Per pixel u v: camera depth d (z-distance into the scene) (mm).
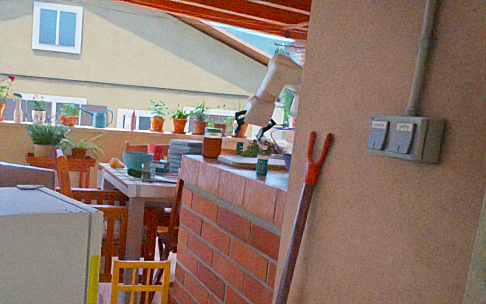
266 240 1538
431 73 961
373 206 1098
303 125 1359
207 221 1979
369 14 1128
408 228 1003
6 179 3824
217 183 1876
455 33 913
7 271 1703
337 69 1229
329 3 1267
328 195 1248
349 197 1173
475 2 876
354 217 1155
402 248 1017
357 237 1144
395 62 1049
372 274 1095
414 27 1004
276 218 1475
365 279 1115
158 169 3636
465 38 893
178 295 2254
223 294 1815
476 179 865
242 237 1688
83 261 1831
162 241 3418
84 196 3681
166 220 4172
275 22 5282
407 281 1002
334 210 1224
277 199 1473
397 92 1042
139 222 3069
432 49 961
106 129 5534
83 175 5596
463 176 889
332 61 1248
